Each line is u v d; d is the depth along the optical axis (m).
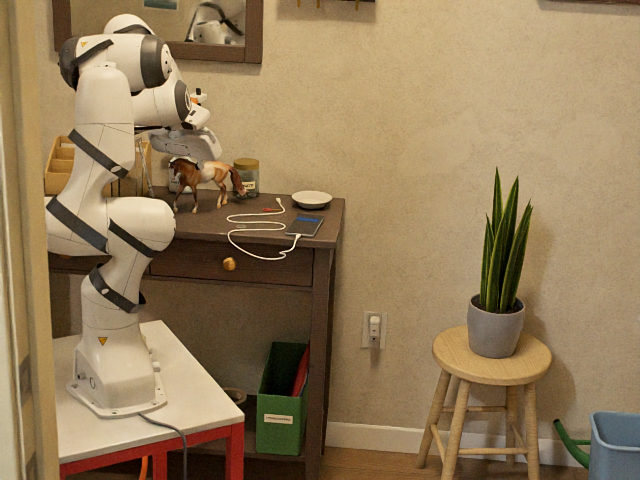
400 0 2.619
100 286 1.932
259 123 2.763
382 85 2.699
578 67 2.641
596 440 2.611
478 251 2.839
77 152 1.894
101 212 1.892
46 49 2.741
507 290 2.629
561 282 2.850
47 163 2.721
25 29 1.137
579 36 2.613
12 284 1.182
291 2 2.644
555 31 2.614
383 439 3.064
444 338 2.777
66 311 3.011
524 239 2.644
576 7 2.589
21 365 1.227
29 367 1.256
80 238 1.884
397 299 2.910
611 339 2.898
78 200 1.877
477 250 2.838
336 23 2.653
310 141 2.769
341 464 3.000
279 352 2.971
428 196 2.795
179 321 2.992
